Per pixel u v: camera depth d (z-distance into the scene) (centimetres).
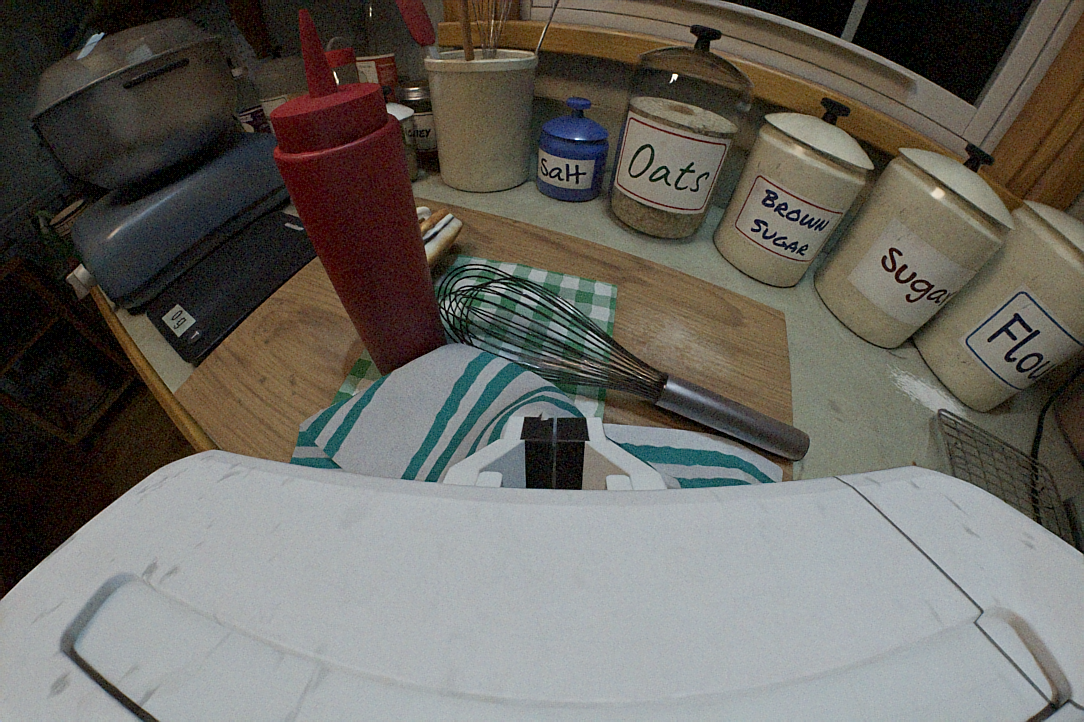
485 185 43.1
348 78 56.4
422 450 17.9
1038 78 14.2
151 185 28.9
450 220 30.0
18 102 46.3
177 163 28.3
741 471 19.3
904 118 28.9
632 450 20.9
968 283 23.9
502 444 9.2
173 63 19.9
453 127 37.0
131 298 26.9
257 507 5.2
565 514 5.5
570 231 39.0
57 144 17.0
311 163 10.1
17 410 64.0
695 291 30.7
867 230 27.0
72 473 88.9
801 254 31.1
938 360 27.8
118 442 102.1
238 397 21.7
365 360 24.2
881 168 31.1
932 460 22.0
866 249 27.4
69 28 46.4
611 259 32.8
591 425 10.2
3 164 50.3
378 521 5.2
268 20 49.5
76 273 23.2
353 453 18.0
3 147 48.0
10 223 60.0
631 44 33.3
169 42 60.8
